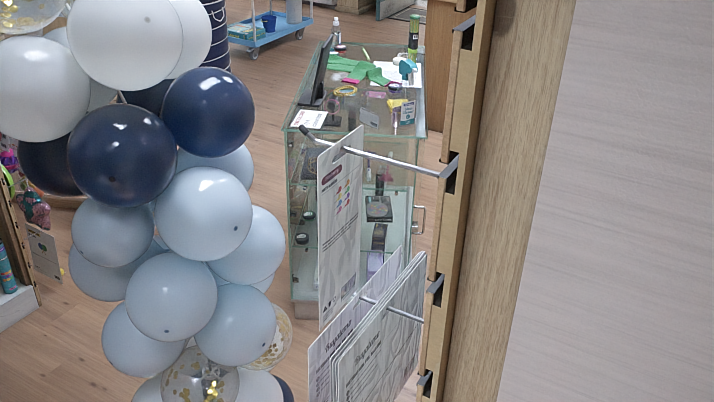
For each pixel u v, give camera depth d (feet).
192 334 4.619
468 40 1.267
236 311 4.903
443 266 1.511
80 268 4.796
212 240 4.272
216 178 4.341
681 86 1.110
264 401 5.615
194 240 4.245
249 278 4.939
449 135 1.343
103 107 3.970
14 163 8.863
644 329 1.360
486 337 1.617
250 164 5.055
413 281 2.343
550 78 1.237
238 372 5.778
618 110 1.183
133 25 3.650
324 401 2.190
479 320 1.603
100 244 4.283
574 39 1.165
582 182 1.282
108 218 4.287
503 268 1.494
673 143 1.160
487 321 1.591
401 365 2.479
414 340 2.553
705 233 1.203
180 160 4.879
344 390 2.012
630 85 1.152
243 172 4.960
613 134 1.207
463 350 1.677
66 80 3.836
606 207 1.280
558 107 1.238
